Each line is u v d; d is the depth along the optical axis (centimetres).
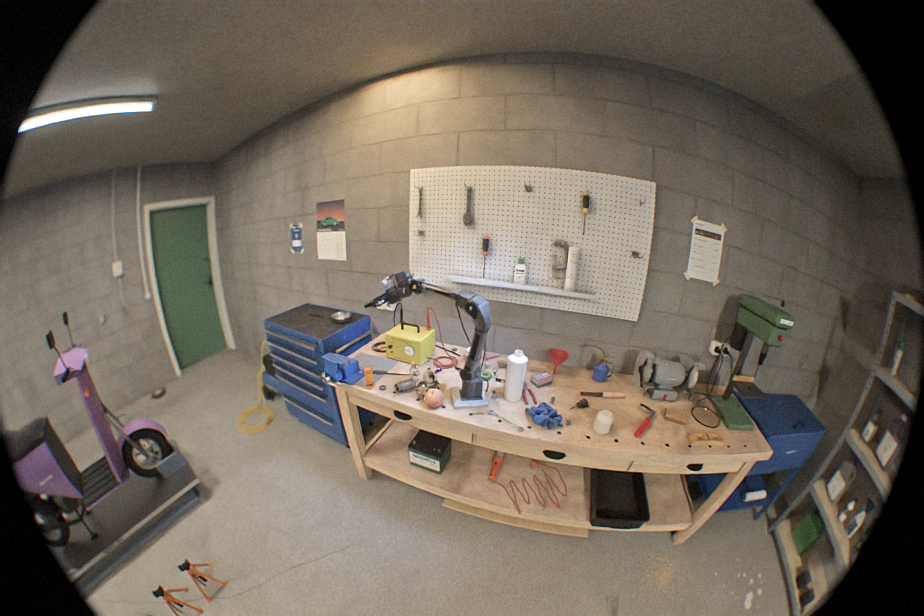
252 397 214.5
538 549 107.3
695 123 77.2
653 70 75.7
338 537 108.4
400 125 134.0
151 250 165.8
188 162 182.7
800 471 56.6
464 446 161.9
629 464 86.0
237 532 87.7
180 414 160.0
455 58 110.0
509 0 58.4
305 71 103.2
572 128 104.8
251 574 66.6
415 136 133.3
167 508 73.4
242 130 161.3
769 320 60.3
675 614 40.6
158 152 120.8
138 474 63.8
